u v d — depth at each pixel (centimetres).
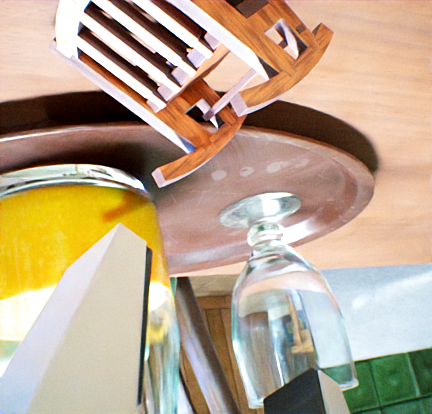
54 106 28.1
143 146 32.2
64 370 7.8
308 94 31.4
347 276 129.8
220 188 39.2
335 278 130.5
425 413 299.3
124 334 9.1
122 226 10.9
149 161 33.9
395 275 128.2
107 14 23.2
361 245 59.3
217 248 49.7
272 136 31.4
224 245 49.7
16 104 27.4
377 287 128.3
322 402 12.3
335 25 26.6
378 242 59.5
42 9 22.3
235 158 35.6
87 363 8.1
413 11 26.7
